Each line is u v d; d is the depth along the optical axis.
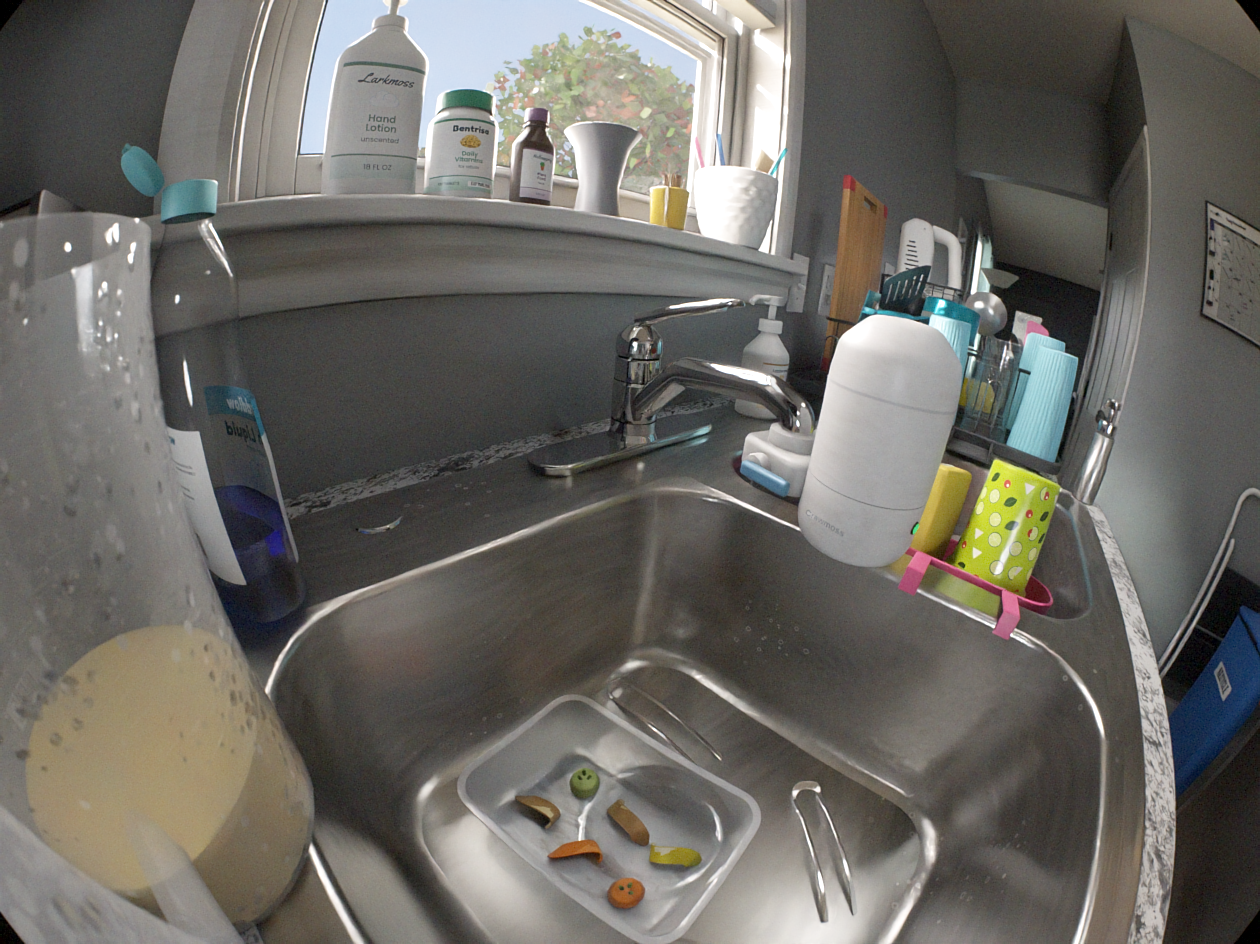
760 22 0.512
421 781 0.287
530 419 0.491
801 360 0.928
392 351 0.356
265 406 0.290
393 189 0.293
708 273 0.594
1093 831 0.091
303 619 0.206
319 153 0.296
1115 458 0.993
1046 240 3.669
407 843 0.235
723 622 0.417
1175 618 0.811
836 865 0.240
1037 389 0.499
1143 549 0.931
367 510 0.312
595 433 0.480
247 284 0.239
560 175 0.488
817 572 0.339
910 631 0.288
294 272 0.262
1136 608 0.235
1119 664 0.180
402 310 0.348
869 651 0.314
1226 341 0.545
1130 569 0.977
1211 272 0.518
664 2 0.452
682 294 0.578
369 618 0.241
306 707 0.188
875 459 0.213
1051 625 0.230
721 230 0.579
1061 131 1.170
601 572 0.387
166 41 0.097
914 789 0.285
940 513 0.326
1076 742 0.158
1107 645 0.200
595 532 0.366
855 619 0.320
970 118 1.511
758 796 0.307
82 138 0.088
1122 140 0.798
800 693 0.367
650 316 0.419
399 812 0.254
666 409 0.634
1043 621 0.235
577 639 0.391
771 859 0.252
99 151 0.106
